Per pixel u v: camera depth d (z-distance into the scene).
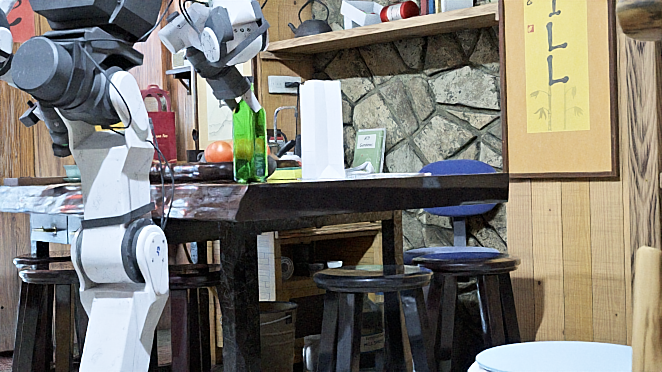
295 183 2.408
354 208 2.520
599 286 3.088
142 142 2.191
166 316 5.055
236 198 2.329
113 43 2.120
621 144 3.014
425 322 2.479
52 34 2.052
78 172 3.551
